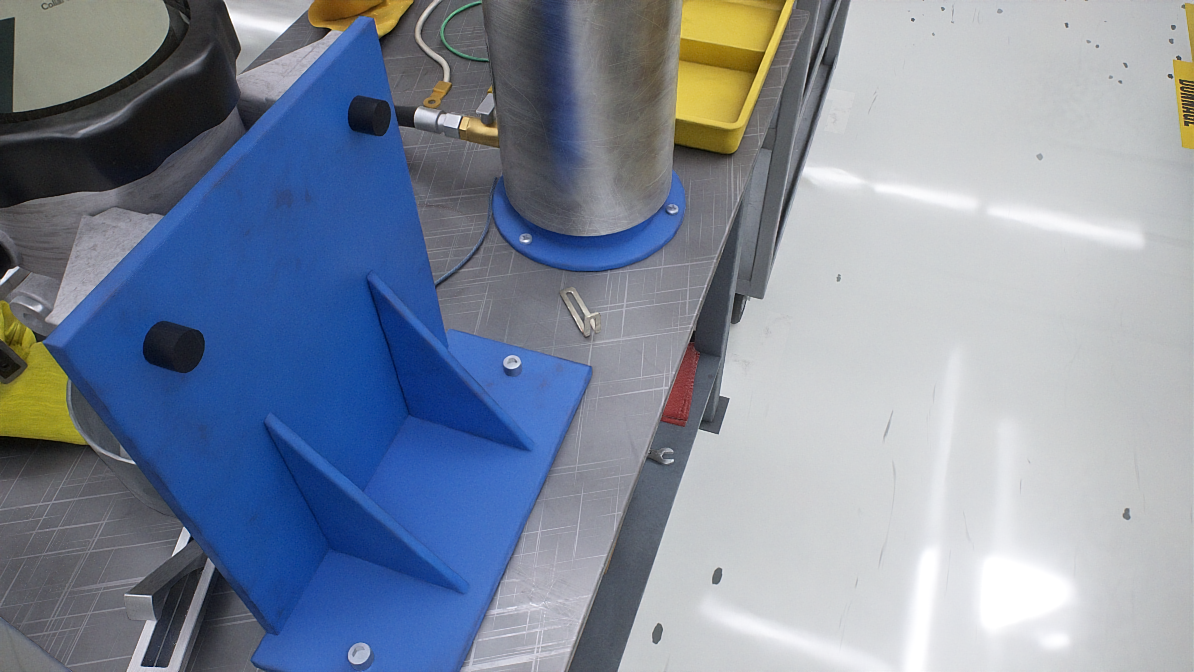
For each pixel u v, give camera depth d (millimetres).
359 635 584
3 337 718
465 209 870
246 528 516
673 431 1415
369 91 527
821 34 1582
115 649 593
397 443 680
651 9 651
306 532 586
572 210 777
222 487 484
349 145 520
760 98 980
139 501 666
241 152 434
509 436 667
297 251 496
